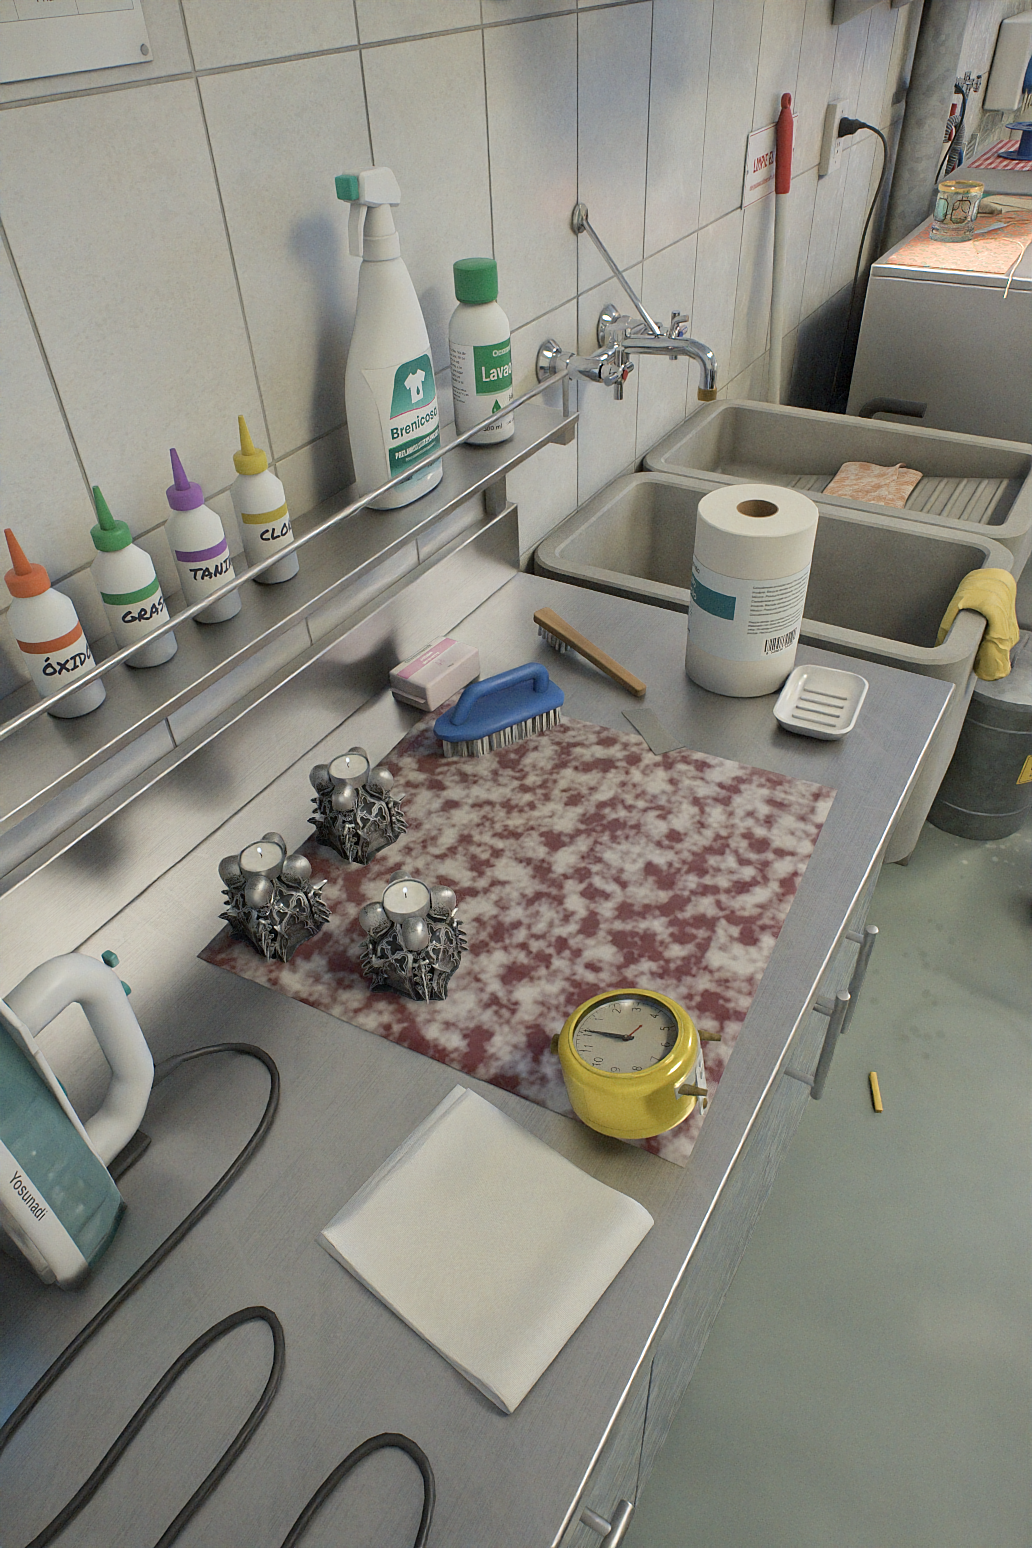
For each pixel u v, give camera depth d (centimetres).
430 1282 64.9
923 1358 142.5
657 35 129.2
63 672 71.7
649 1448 108.4
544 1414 59.5
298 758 107.9
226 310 83.9
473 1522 55.6
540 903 90.6
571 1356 61.9
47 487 74.8
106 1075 78.7
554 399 135.6
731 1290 150.7
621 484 157.8
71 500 76.9
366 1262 65.7
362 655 112.1
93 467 77.7
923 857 217.8
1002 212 216.0
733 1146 72.0
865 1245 155.0
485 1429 59.0
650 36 127.8
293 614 84.7
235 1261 67.2
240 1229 68.8
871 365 201.2
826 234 212.8
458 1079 77.1
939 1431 135.6
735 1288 150.9
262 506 83.8
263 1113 75.6
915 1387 139.8
